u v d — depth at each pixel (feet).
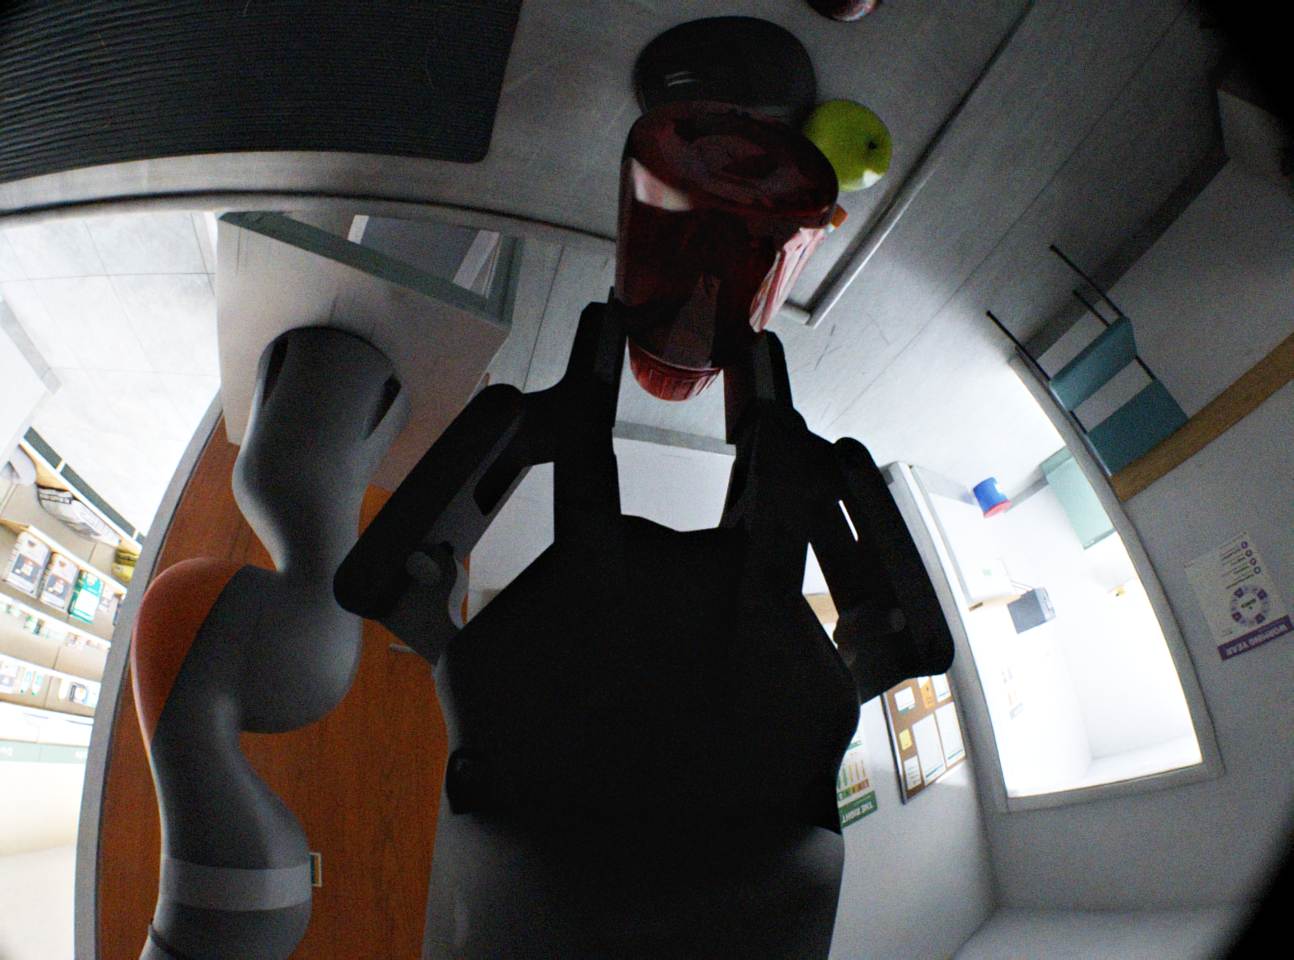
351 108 0.608
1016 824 3.527
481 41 0.550
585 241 1.016
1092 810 2.552
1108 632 6.384
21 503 3.813
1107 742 5.522
